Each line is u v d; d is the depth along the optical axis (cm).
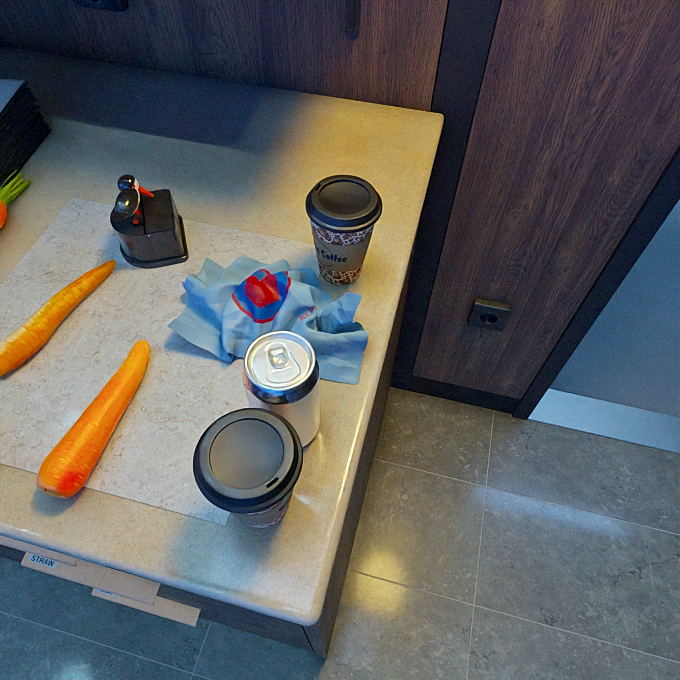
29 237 68.6
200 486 39.0
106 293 63.3
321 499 49.4
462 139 88.5
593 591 129.1
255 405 44.9
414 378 154.1
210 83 89.9
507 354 132.7
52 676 118.2
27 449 51.9
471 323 123.3
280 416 42.4
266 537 47.4
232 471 39.1
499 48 75.3
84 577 71.5
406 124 83.6
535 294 113.1
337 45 80.8
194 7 81.7
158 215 63.3
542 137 84.3
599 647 122.3
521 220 98.4
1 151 72.0
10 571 130.6
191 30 84.9
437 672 119.2
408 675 118.8
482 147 88.4
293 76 86.8
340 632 123.6
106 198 73.1
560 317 116.9
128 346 58.9
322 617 68.4
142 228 62.2
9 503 49.0
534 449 150.1
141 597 70.2
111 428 51.2
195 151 79.2
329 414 54.4
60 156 78.3
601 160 84.9
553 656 121.2
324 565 46.1
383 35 77.9
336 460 51.6
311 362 43.5
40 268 65.5
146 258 64.6
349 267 61.3
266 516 42.6
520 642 122.7
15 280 64.3
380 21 76.4
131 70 92.1
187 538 47.3
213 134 81.7
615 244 97.4
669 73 72.3
